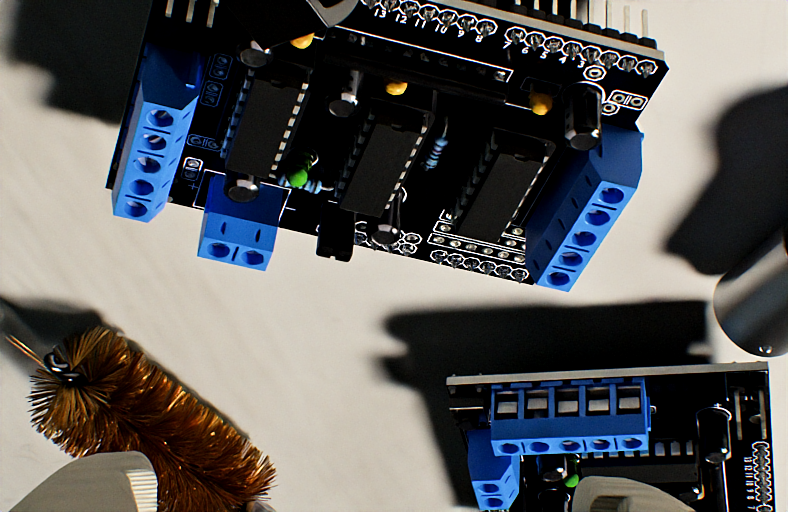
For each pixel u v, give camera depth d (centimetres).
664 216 26.8
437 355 30.3
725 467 30.4
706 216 26.7
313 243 27.9
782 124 24.9
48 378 31.7
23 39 24.6
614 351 29.8
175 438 30.9
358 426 32.4
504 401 28.9
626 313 28.9
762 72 24.1
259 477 32.4
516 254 25.8
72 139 26.2
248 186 23.7
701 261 27.6
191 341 30.5
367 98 22.6
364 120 22.8
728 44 23.7
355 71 22.4
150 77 22.4
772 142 25.3
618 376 28.3
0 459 34.2
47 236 28.2
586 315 29.0
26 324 30.4
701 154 25.6
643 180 26.1
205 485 31.2
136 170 23.2
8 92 25.5
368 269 28.4
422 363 30.5
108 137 26.1
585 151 23.2
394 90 22.5
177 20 22.3
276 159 23.4
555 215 23.9
